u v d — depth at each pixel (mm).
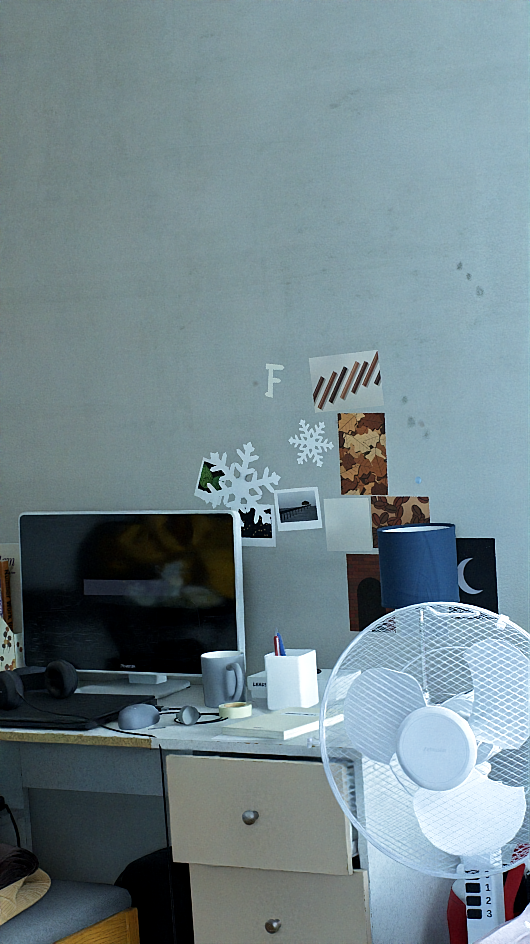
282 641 4305
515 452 4205
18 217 4712
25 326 4730
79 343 4666
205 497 4546
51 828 4820
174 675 4475
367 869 3900
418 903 4053
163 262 4547
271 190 4408
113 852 4746
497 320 4198
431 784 3516
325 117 4335
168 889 4312
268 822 3911
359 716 3641
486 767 3660
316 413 4406
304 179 4370
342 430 4379
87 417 4674
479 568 4262
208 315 4506
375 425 4342
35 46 4651
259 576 4505
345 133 4317
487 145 4174
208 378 4520
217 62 4441
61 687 4372
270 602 4498
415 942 4041
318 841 3865
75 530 4586
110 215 4599
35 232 4695
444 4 4190
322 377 4390
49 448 4729
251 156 4423
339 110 4319
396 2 4238
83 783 4698
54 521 4613
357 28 4283
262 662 4521
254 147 4418
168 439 4581
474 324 4221
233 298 4474
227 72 4432
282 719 4062
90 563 4569
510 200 4162
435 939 4107
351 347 4354
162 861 4327
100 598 4560
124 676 4689
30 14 4649
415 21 4222
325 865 3862
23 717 4220
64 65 4620
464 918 4034
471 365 4232
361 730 3567
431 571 4129
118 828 4734
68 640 4605
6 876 4078
